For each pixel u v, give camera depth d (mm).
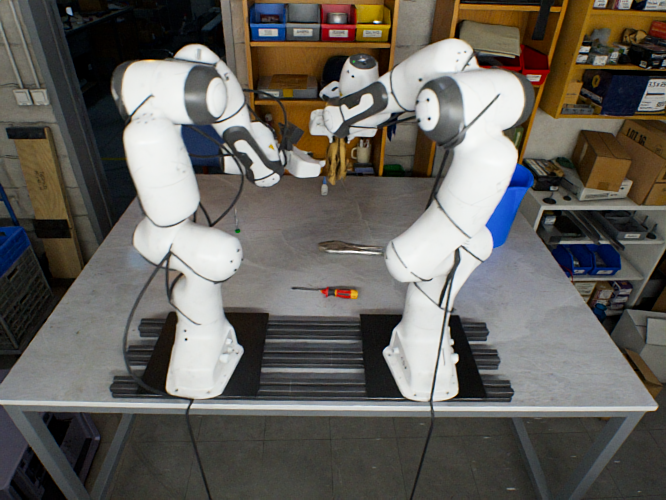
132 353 1159
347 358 1159
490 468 1878
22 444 1415
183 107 764
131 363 1169
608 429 1212
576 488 1358
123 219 1785
